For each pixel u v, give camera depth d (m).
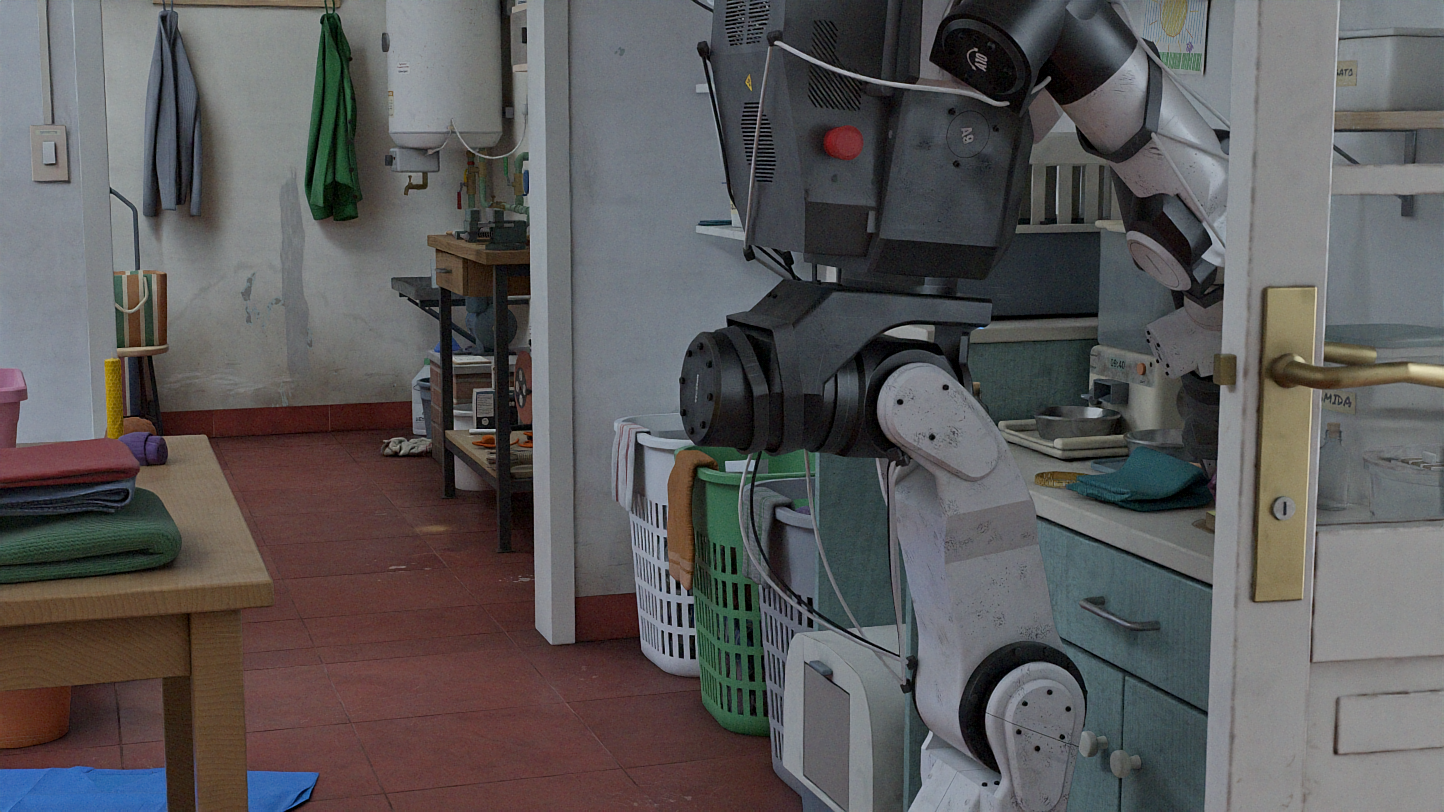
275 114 7.573
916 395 1.897
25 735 3.829
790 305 1.914
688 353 1.929
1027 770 1.984
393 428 7.900
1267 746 1.444
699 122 4.526
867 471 3.249
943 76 1.802
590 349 4.520
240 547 2.081
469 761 3.745
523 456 5.654
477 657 4.480
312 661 4.448
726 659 3.994
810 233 1.839
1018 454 2.670
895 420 1.893
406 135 7.292
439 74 7.215
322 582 5.220
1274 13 1.363
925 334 2.757
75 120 4.102
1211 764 1.469
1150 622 2.124
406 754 3.787
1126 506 2.294
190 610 1.911
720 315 4.608
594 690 4.216
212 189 7.538
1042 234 2.881
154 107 7.280
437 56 7.206
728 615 3.858
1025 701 1.970
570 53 4.410
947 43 1.707
